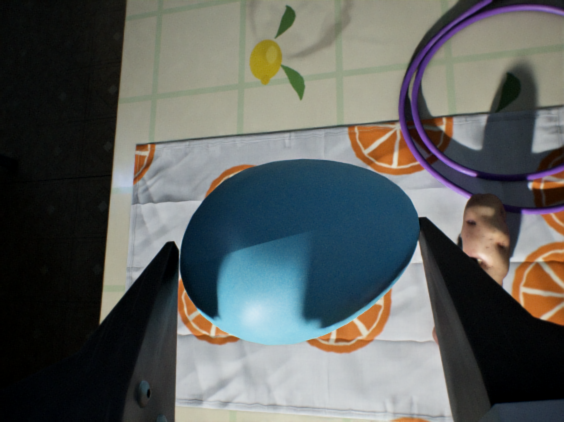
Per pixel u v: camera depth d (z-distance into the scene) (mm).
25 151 1514
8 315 1405
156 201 481
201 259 125
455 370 113
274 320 121
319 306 120
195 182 473
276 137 459
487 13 421
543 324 101
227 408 419
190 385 433
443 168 409
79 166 1443
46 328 1360
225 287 121
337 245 116
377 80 443
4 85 1598
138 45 529
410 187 413
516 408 86
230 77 487
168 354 129
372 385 390
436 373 378
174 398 130
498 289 111
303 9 480
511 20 419
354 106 444
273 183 124
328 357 404
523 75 407
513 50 414
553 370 92
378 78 443
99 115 1461
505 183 392
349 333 403
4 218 1483
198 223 131
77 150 1458
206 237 125
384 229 120
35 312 1381
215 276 122
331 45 463
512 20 419
